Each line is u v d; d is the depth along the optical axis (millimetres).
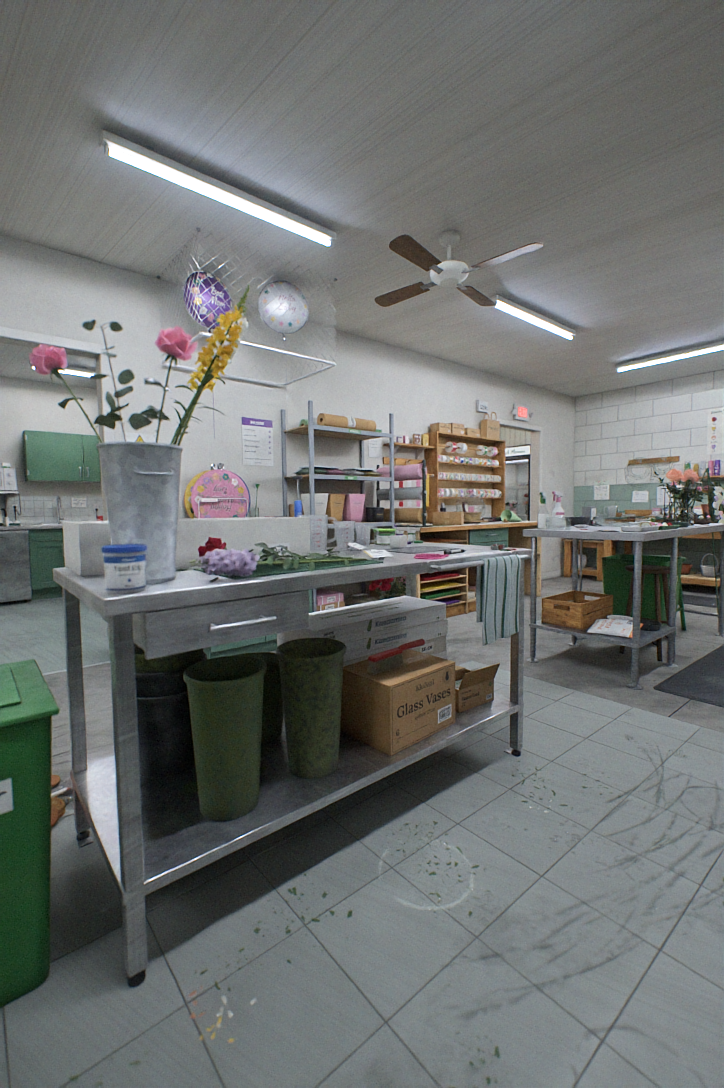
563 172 2377
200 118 2023
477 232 2888
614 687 2795
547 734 2231
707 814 1642
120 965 1121
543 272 3392
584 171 2371
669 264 3300
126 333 3305
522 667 2021
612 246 3062
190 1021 996
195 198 2542
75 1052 942
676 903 1277
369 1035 967
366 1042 953
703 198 2592
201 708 1246
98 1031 980
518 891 1323
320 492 4391
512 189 2500
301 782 1457
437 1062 918
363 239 2949
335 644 1597
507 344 4891
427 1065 913
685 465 6126
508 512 5387
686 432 6214
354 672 1723
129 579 1028
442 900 1296
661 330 4549
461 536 4746
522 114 2022
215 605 1133
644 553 6668
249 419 3909
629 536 2729
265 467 4025
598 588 6132
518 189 2500
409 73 1825
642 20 1636
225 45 1706
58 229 2807
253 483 3961
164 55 1741
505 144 2189
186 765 1523
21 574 5540
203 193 2358
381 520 4332
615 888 1329
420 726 1702
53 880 1382
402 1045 947
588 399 7152
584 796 1752
